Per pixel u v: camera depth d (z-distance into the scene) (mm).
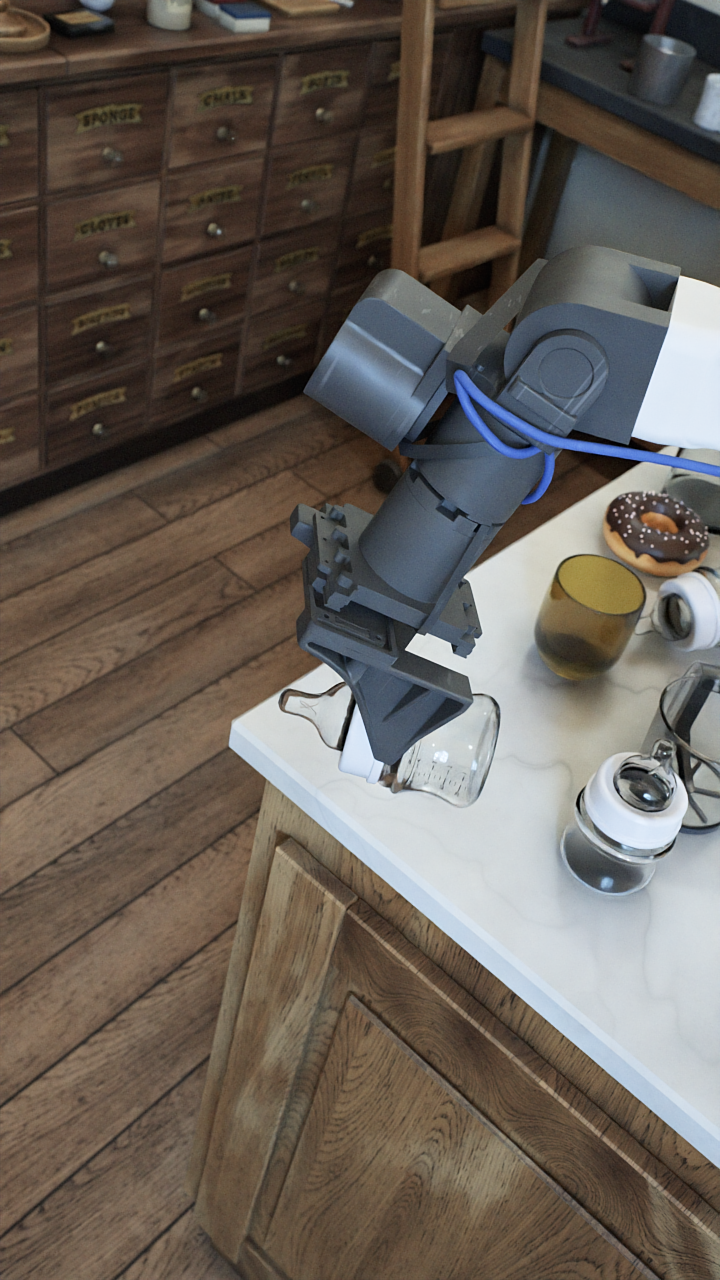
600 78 2465
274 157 2350
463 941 800
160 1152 1549
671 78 2384
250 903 1001
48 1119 1550
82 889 1810
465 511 569
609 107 2436
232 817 1967
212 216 2313
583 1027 754
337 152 2486
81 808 1919
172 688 2151
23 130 1879
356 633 580
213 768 2035
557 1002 761
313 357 2852
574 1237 862
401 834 830
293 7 2201
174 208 2224
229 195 2315
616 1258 837
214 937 1796
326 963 924
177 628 2267
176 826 1931
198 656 2224
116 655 2183
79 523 2432
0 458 2255
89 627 2221
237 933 1041
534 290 524
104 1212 1482
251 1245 1313
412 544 583
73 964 1717
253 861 967
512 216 2650
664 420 510
